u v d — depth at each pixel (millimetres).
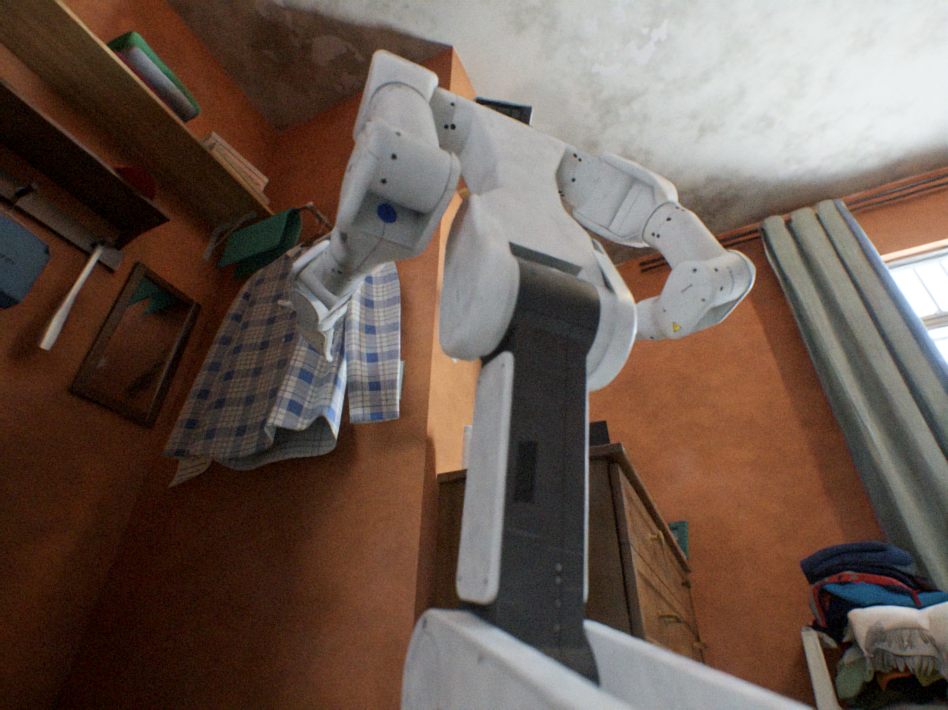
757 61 2403
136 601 1379
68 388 1508
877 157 2814
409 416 1305
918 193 2850
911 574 1742
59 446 1452
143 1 2106
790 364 2667
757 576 2255
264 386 1309
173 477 1589
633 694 446
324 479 1317
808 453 2419
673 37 2321
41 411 1432
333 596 1128
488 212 697
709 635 2220
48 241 1554
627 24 2279
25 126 1454
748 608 2210
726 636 2193
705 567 2358
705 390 2790
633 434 2836
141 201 1668
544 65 2428
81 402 1531
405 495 1185
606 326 641
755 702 346
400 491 1197
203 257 2068
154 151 1867
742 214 3148
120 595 1418
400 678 974
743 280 871
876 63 2405
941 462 2049
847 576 1763
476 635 421
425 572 1102
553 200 801
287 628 1136
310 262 842
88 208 1691
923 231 2728
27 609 1302
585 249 746
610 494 1022
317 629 1103
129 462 1617
